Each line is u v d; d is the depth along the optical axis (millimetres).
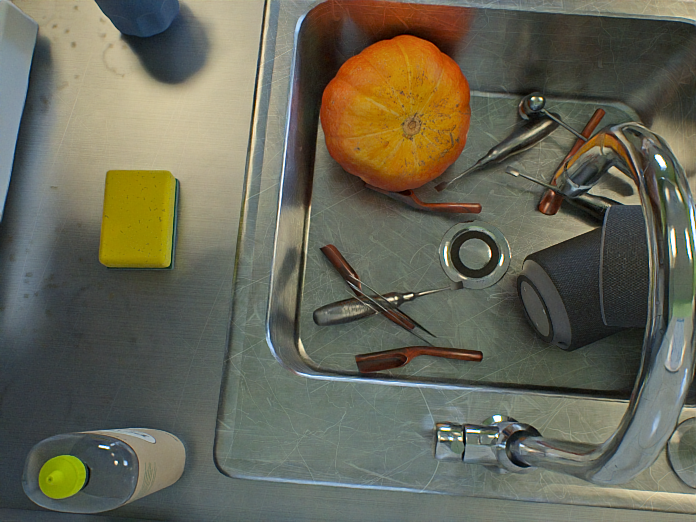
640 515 621
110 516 620
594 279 720
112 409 640
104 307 661
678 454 623
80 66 716
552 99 891
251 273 666
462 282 835
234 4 732
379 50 751
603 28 750
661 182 320
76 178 689
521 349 822
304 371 711
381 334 826
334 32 791
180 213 682
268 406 639
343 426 635
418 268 844
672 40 759
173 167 692
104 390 644
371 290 792
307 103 823
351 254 847
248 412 638
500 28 764
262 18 728
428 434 633
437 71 757
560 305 724
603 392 810
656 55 789
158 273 668
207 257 672
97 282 666
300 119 777
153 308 661
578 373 816
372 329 827
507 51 805
